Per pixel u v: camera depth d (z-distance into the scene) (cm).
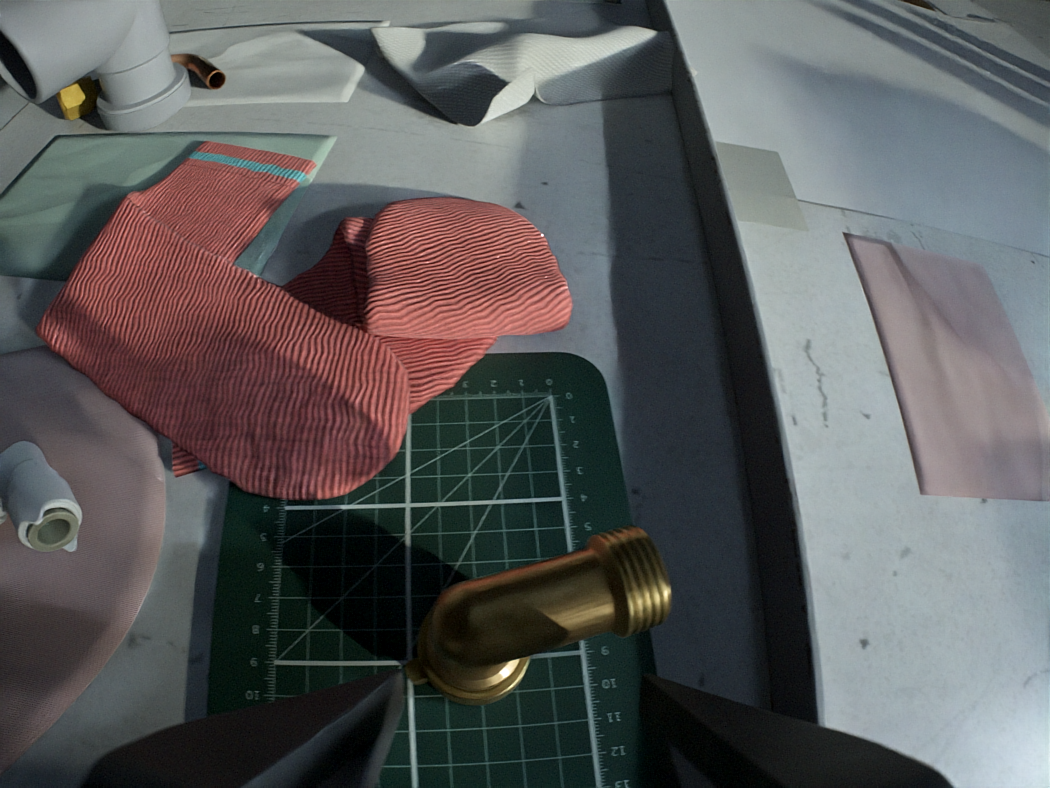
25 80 25.1
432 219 25.5
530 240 26.0
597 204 29.3
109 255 23.8
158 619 17.0
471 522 19.6
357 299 23.8
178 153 29.9
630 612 14.0
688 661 17.8
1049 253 36.3
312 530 19.0
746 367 22.5
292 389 21.0
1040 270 35.2
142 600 17.2
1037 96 54.4
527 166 30.6
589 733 16.2
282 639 17.0
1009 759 18.0
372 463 20.1
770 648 17.9
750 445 21.5
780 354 28.3
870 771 6.5
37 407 20.6
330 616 17.5
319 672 16.6
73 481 19.1
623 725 16.4
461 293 22.7
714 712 9.9
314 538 18.9
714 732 8.9
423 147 31.0
